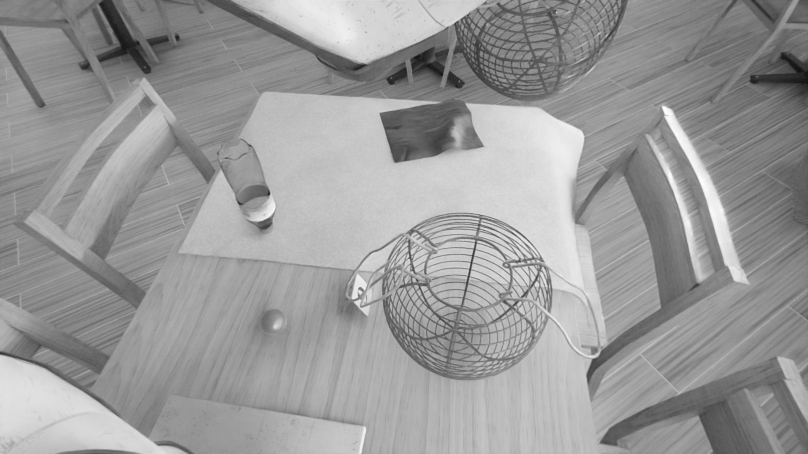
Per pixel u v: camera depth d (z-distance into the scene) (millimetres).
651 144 958
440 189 906
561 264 779
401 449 595
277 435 594
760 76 2447
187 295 752
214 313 729
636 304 1573
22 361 269
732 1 2340
